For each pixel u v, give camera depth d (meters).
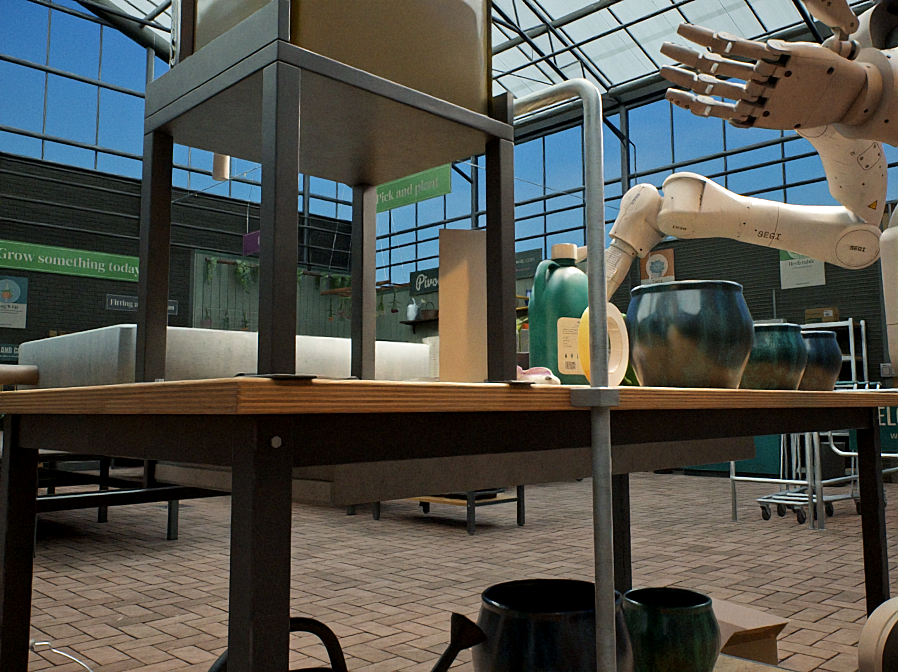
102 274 11.631
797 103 0.693
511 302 0.905
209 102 0.803
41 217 11.205
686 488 7.981
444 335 0.974
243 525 0.691
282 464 0.705
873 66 0.696
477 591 3.590
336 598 3.473
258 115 0.840
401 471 1.056
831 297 8.948
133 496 1.290
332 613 3.221
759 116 0.702
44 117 11.350
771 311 9.424
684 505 6.623
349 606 3.333
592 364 0.934
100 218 11.787
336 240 14.845
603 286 0.941
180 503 6.998
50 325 11.083
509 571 4.020
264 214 0.703
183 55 0.878
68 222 11.459
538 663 1.417
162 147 0.891
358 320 1.078
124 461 11.655
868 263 1.382
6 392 1.064
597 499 0.915
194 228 12.605
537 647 1.427
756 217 1.392
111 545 4.863
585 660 1.419
